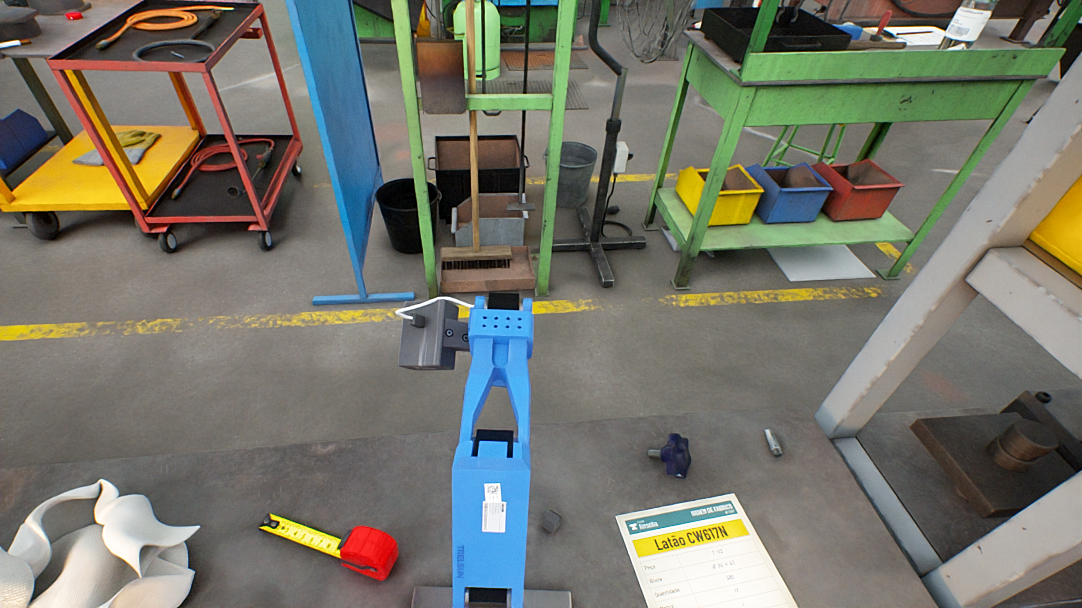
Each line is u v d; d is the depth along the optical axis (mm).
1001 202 491
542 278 2129
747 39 1708
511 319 438
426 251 1969
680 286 2265
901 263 2324
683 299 2221
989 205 502
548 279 2137
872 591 552
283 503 593
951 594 564
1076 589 602
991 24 5631
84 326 1971
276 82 3802
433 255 1986
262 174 2511
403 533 572
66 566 499
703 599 535
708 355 1986
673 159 3182
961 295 554
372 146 2522
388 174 2912
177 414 1703
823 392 1877
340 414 1723
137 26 2089
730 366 1949
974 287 526
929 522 652
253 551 554
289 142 2767
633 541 574
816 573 562
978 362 2018
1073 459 648
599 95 3903
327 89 1716
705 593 540
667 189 2488
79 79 1897
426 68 1513
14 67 3750
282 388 1793
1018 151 475
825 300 2252
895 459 715
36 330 1947
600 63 4426
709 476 638
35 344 1898
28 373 1803
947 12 4971
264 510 586
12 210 2191
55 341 1912
